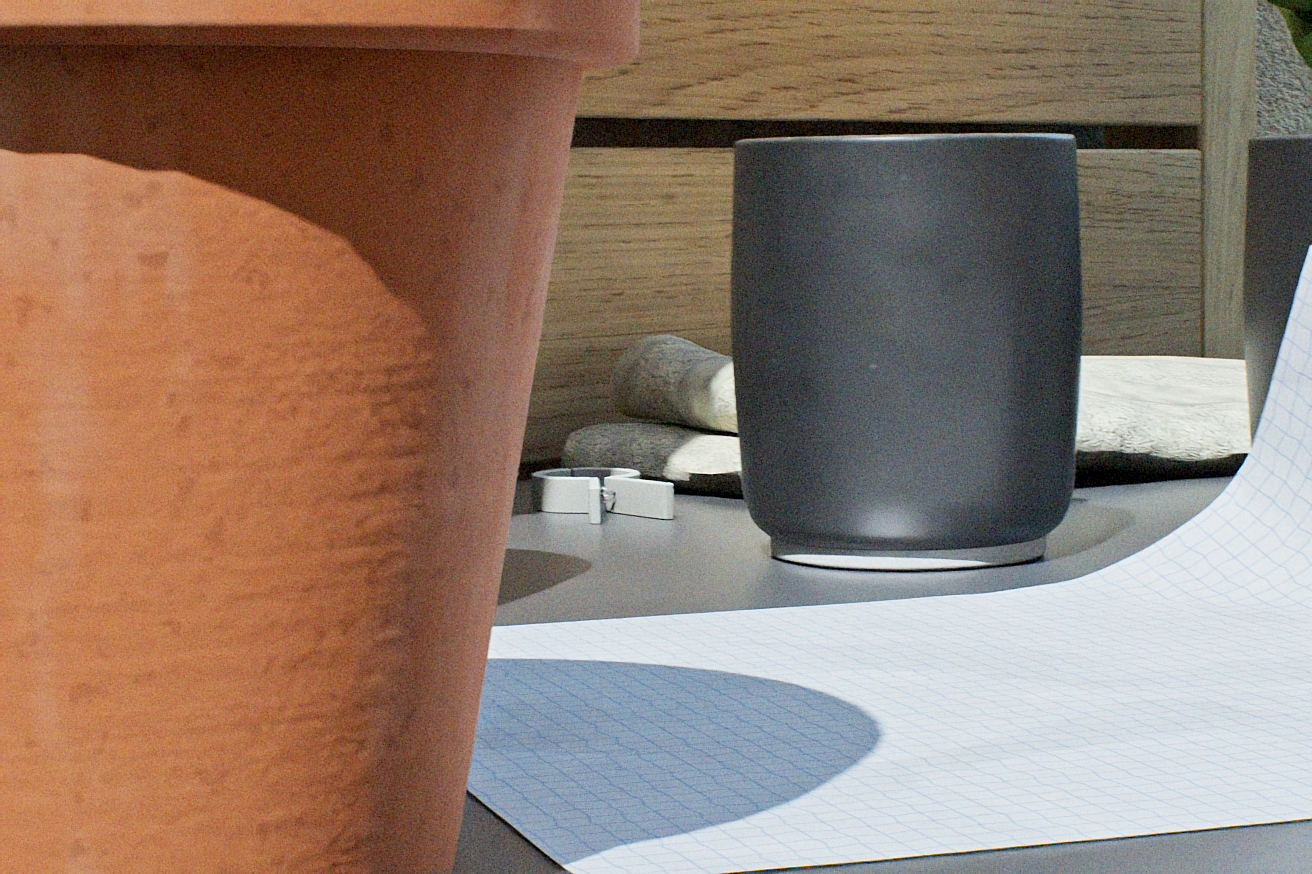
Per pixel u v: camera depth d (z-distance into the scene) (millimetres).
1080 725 461
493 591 353
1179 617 574
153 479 303
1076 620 572
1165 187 1178
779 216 652
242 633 312
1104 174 1140
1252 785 413
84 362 298
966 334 640
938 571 654
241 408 306
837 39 997
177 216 297
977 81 1066
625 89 910
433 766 341
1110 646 540
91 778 310
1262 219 742
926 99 1041
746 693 496
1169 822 390
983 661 525
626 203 913
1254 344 749
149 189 295
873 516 647
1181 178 1188
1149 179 1167
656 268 926
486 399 335
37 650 305
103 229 295
